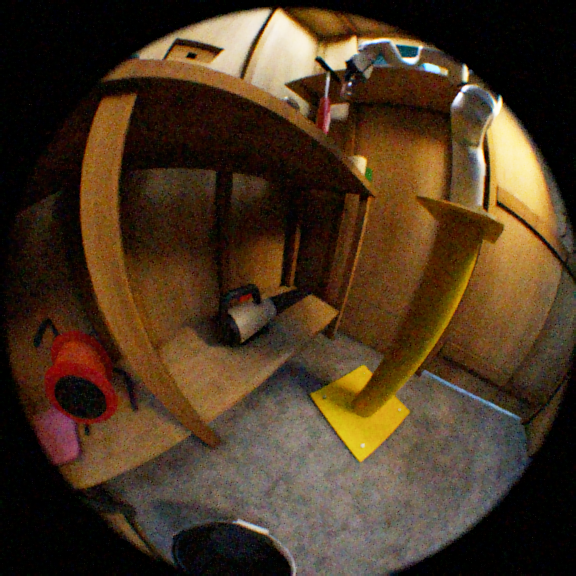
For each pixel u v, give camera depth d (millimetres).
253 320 585
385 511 178
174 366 464
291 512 229
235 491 276
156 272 496
